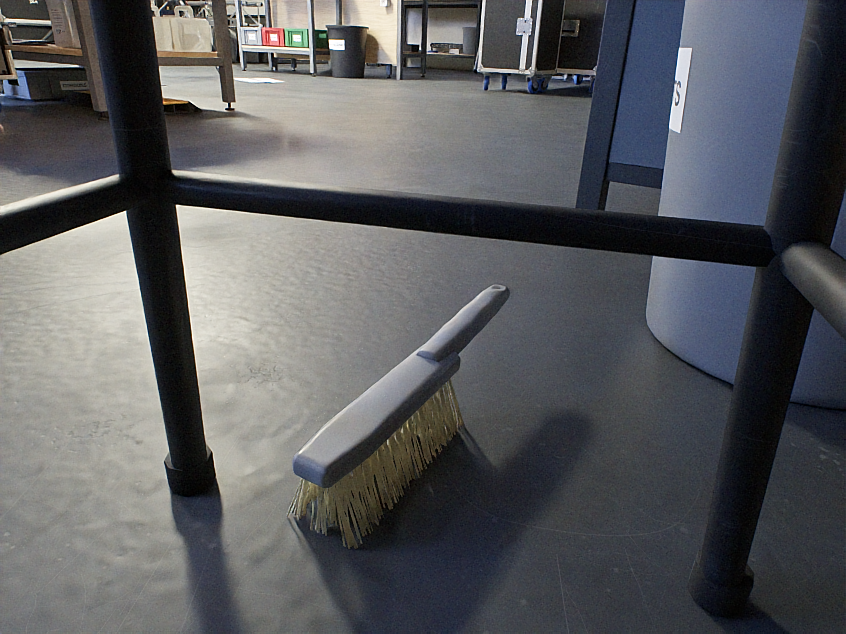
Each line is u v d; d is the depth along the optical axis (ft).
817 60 0.553
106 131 5.714
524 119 8.061
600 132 2.851
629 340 1.953
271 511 1.186
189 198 0.825
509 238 0.739
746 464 0.823
